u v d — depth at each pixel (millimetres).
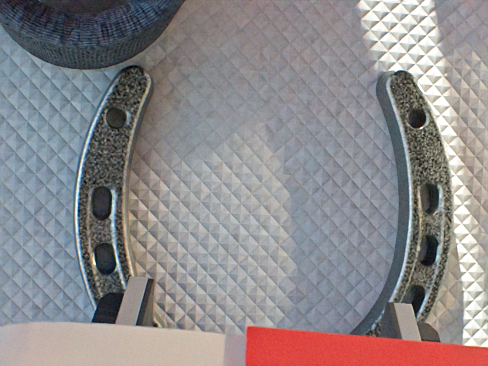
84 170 308
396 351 123
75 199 309
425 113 336
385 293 344
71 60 280
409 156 336
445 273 344
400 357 122
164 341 119
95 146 308
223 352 119
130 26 243
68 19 240
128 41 246
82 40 241
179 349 118
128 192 319
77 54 257
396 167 343
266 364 116
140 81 310
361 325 344
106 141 309
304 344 122
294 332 124
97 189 314
